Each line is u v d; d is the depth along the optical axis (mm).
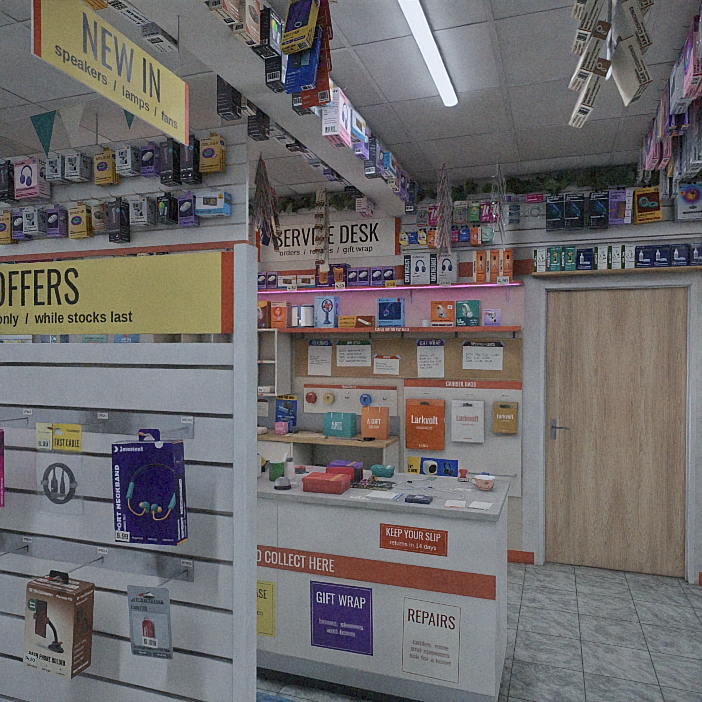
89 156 3229
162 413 1244
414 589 2492
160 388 1231
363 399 4647
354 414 4584
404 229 4575
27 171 3258
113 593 1280
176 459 1066
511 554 4340
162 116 1776
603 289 4186
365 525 2563
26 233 3283
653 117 3237
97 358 1286
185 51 2543
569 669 2882
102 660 1289
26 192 3263
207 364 1192
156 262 1248
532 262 4272
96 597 1293
